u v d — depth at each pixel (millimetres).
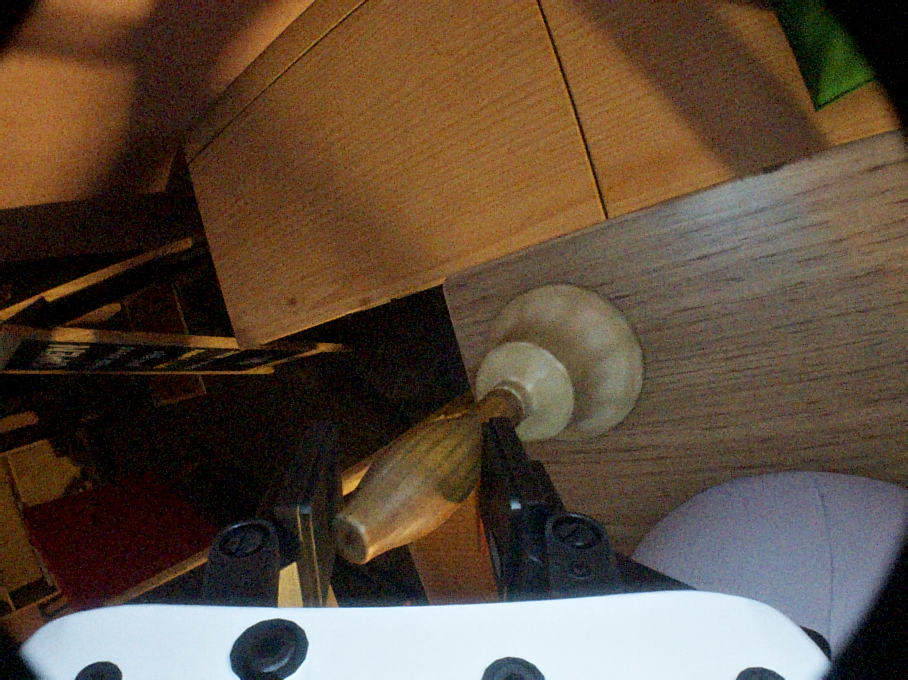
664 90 415
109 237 1273
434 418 936
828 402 168
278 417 1644
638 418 215
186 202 1226
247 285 846
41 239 1102
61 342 809
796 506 155
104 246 1329
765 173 166
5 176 756
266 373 1600
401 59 568
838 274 158
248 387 1715
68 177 865
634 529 226
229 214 835
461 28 515
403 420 1301
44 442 2732
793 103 356
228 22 612
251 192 786
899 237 142
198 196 883
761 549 146
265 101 723
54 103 629
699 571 159
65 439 3089
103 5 488
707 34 382
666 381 204
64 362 986
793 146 365
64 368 1054
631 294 205
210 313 1765
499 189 532
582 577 72
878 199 144
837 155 150
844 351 162
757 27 357
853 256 154
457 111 541
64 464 3047
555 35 459
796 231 164
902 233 141
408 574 1426
